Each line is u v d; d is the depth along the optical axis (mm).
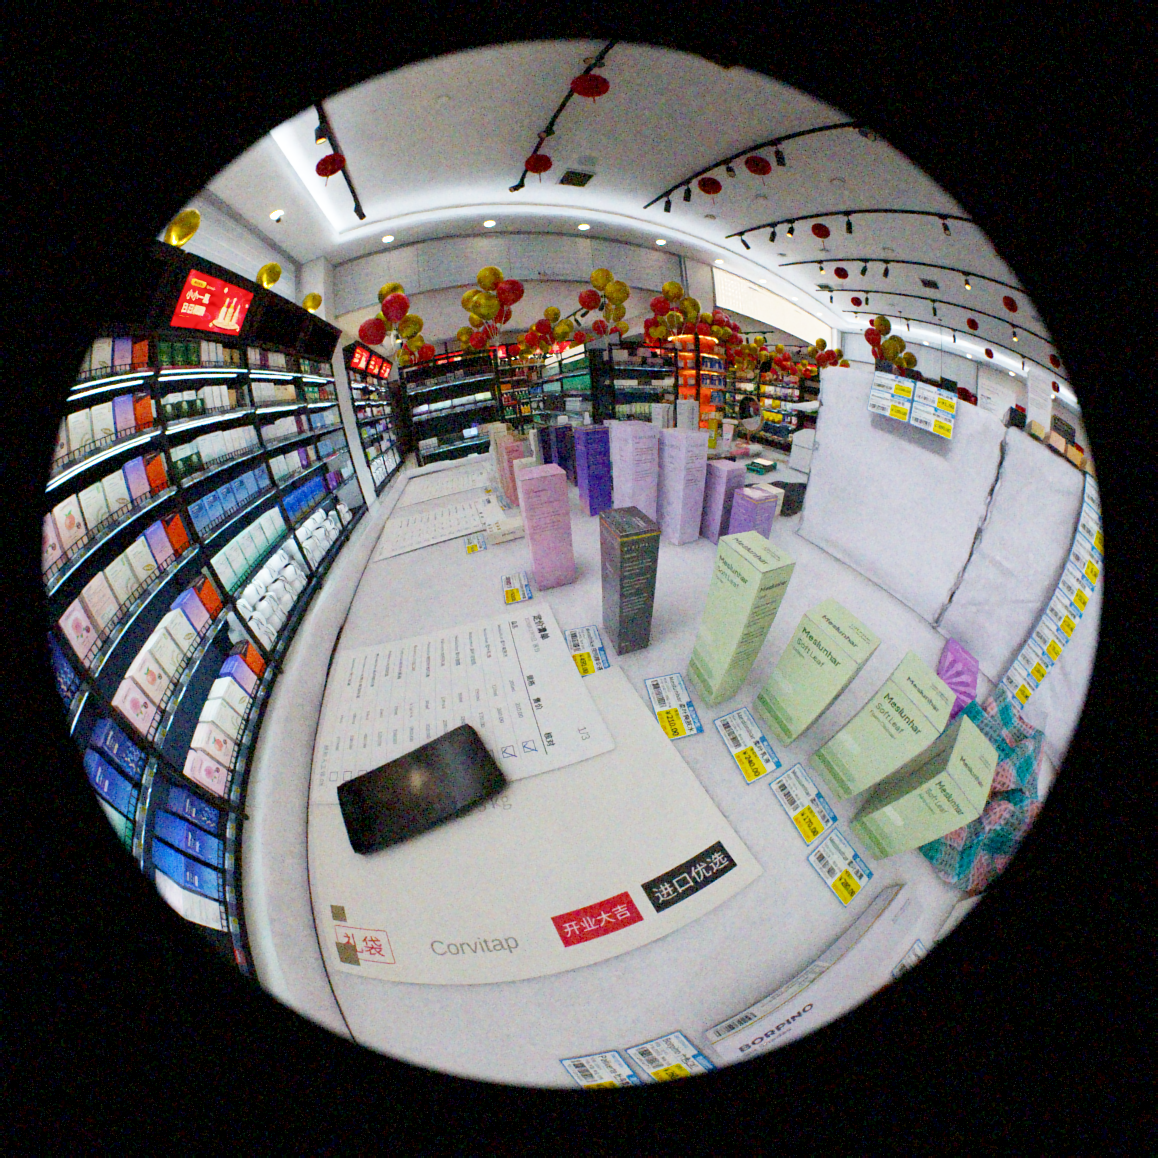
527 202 1778
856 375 269
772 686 205
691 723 230
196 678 624
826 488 407
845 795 123
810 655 164
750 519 392
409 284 2331
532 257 2637
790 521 541
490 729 239
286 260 1009
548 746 223
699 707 244
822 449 390
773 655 277
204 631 623
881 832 74
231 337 615
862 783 111
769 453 1104
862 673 224
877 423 269
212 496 762
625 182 1395
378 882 105
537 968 64
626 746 219
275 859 74
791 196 852
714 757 200
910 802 62
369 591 444
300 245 945
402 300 1346
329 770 182
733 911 86
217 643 854
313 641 297
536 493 341
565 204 1891
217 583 759
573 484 781
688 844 140
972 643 155
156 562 381
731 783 176
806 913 60
